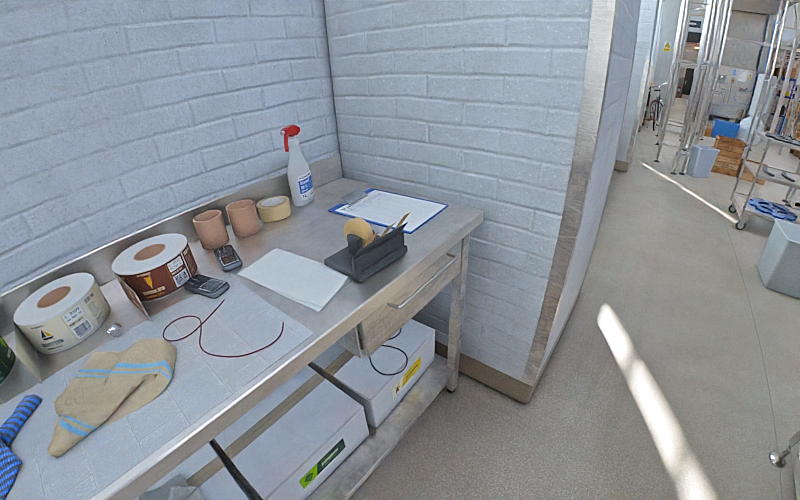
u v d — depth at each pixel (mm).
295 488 881
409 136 1159
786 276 1785
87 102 670
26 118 570
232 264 801
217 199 981
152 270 675
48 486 326
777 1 4541
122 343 582
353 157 1380
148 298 696
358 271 729
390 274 763
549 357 1557
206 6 815
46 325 521
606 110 856
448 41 911
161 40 759
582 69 735
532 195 976
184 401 474
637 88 3595
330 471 1011
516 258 1110
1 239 588
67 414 395
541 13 727
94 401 454
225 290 720
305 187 1120
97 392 474
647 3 3076
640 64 3446
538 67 798
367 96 1190
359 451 1091
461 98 974
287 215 1062
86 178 723
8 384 469
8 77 511
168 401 472
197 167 968
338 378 1148
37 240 659
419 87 1044
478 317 1342
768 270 1918
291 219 1048
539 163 918
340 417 1013
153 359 538
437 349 1609
